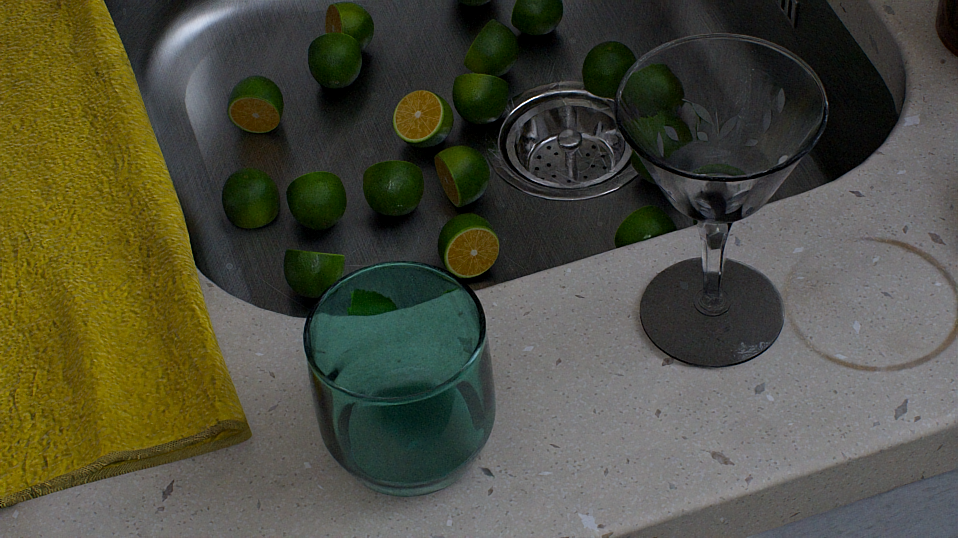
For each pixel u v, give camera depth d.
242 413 0.877
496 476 0.853
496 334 0.909
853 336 0.893
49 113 1.028
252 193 1.184
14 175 0.996
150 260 0.946
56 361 0.909
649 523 0.834
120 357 0.907
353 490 0.853
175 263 0.935
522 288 0.927
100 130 1.014
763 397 0.873
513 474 0.853
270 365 0.905
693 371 0.886
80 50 1.059
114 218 0.971
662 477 0.846
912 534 0.954
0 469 0.868
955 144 0.974
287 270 1.138
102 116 1.020
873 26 1.060
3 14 1.088
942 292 0.908
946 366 0.878
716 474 0.845
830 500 0.870
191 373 0.893
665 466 0.850
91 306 0.927
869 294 0.910
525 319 0.914
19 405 0.893
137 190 0.978
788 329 0.899
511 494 0.846
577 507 0.839
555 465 0.855
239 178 1.189
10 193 0.986
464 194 1.181
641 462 0.853
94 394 0.886
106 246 0.958
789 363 0.885
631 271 0.930
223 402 0.875
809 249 0.932
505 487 0.848
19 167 1.001
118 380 0.897
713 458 0.851
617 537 0.832
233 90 1.240
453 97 1.240
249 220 1.191
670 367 0.888
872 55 1.073
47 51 1.063
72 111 1.028
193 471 0.866
